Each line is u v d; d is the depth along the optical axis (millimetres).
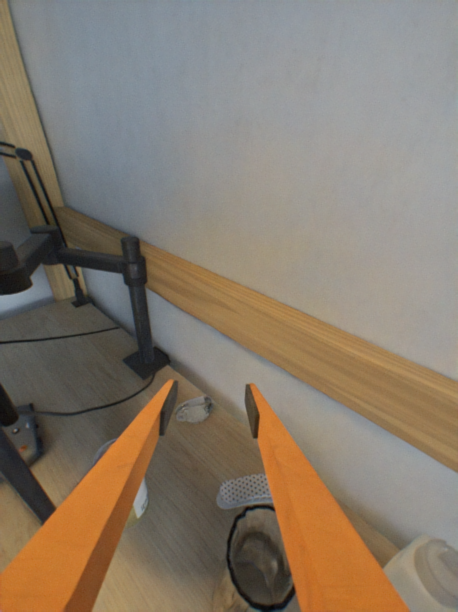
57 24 498
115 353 692
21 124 651
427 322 287
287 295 396
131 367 645
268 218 366
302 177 315
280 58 282
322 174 299
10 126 638
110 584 343
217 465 472
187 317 595
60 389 584
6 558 357
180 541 381
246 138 342
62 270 853
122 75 441
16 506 404
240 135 345
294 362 380
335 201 301
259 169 347
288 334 367
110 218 651
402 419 304
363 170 272
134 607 328
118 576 349
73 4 451
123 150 516
